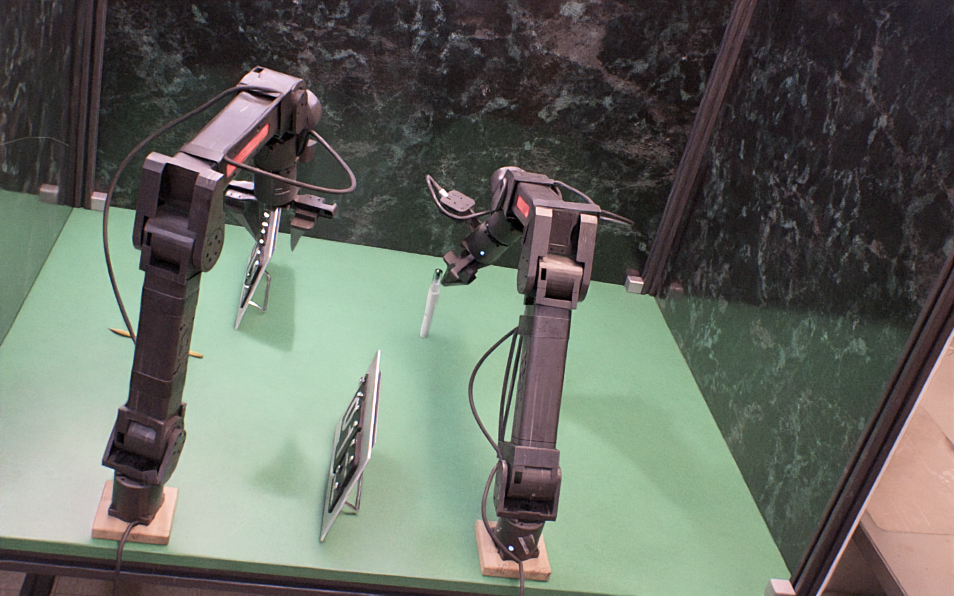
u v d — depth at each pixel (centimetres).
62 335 161.6
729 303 185.9
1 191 142.9
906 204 138.3
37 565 128.0
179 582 131.9
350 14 188.8
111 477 137.1
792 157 171.2
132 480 126.9
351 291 194.4
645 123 205.8
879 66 149.7
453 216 169.0
